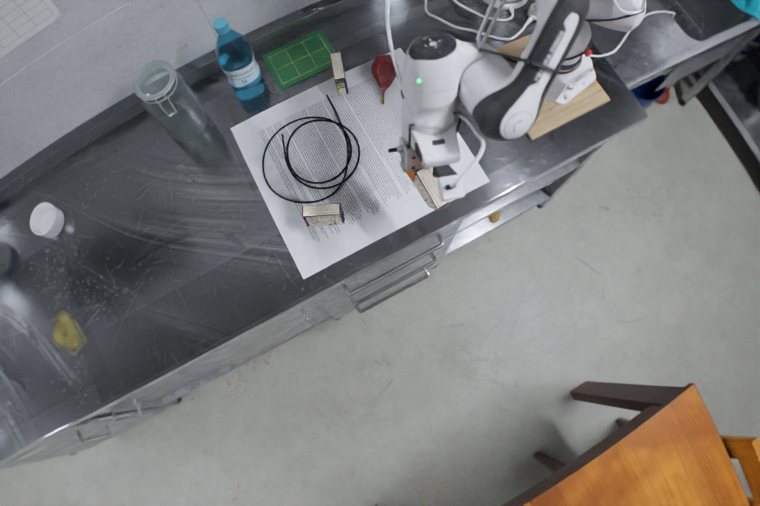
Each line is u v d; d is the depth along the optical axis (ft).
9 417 3.202
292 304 3.475
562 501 3.462
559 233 6.618
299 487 5.779
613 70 3.994
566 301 6.388
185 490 5.724
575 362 6.189
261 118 3.830
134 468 5.770
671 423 3.602
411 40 4.028
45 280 3.490
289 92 3.893
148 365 3.348
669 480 3.481
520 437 5.954
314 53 3.979
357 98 3.876
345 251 3.569
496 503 5.742
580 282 6.452
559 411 6.033
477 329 6.295
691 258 6.546
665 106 7.164
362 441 5.938
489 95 2.158
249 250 3.568
